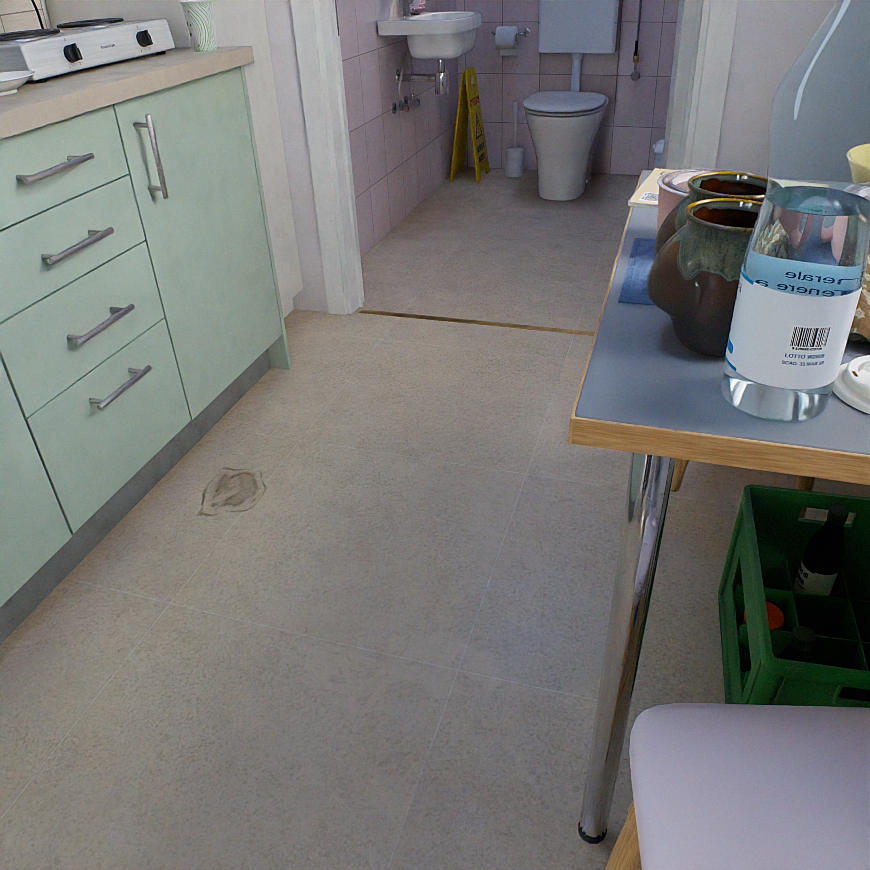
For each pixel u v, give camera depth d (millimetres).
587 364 684
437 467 1825
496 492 1735
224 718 1248
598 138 3915
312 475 1817
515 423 1975
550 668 1312
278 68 2190
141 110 1485
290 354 2357
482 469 1811
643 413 609
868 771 653
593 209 3482
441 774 1150
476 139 3851
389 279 2845
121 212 1476
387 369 2249
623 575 759
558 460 1830
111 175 1433
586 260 2937
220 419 2049
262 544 1614
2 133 1144
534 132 3429
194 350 1786
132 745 1208
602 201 3583
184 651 1372
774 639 1212
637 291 813
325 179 2331
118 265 1491
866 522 1265
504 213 3474
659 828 619
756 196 673
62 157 1308
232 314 1925
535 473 1790
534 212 3471
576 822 1076
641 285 826
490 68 3882
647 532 716
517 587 1480
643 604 773
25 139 1224
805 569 1278
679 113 2052
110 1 1837
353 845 1060
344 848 1057
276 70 2196
